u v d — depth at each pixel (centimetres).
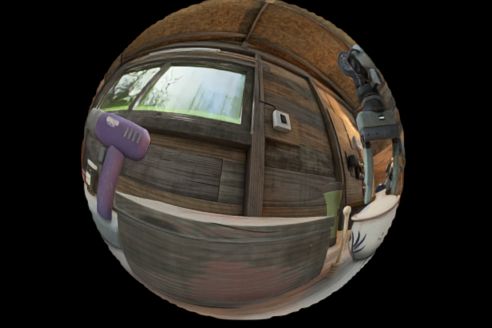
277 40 81.8
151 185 32.9
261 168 39.9
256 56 71.8
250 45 93.7
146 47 49.4
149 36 36.3
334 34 35.0
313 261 9.4
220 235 8.1
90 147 20.8
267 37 81.8
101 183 7.6
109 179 9.2
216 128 40.5
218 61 59.7
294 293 6.0
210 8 33.5
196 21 50.1
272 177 45.1
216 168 40.8
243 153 45.6
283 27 62.4
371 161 12.0
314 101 77.6
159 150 36.8
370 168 12.1
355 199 48.8
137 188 30.0
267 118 48.2
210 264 7.0
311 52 78.2
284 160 49.7
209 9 35.1
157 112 38.8
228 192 39.6
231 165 42.4
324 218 11.8
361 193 53.1
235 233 8.5
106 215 6.7
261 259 8.4
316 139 60.7
